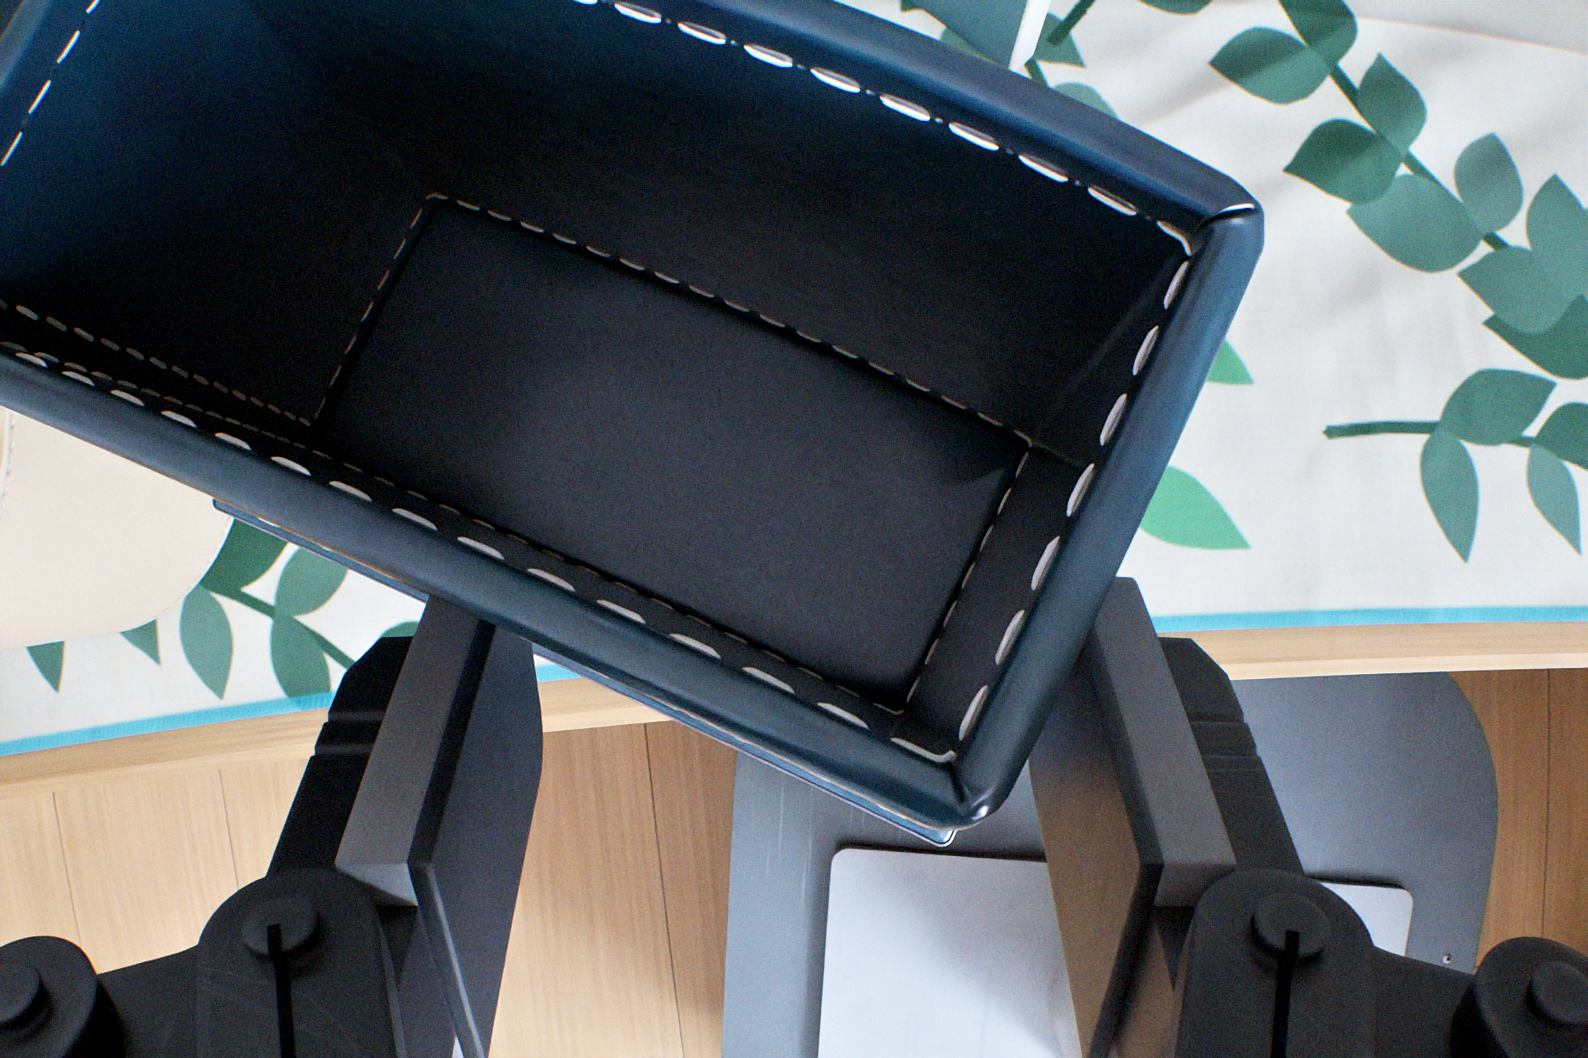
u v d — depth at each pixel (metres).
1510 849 1.023
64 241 0.097
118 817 1.087
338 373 0.168
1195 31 0.248
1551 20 0.236
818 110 0.087
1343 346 0.265
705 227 0.132
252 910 0.076
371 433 0.173
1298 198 0.257
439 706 0.094
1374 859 0.734
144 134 0.098
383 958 0.076
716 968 1.086
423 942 0.086
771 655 0.172
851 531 0.172
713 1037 1.100
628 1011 1.099
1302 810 0.730
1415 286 0.259
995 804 0.082
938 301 0.124
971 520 0.171
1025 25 0.224
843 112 0.085
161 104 0.098
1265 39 0.247
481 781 0.097
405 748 0.090
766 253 0.133
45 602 0.227
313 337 0.156
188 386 0.133
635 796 1.056
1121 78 0.253
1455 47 0.242
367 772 0.089
